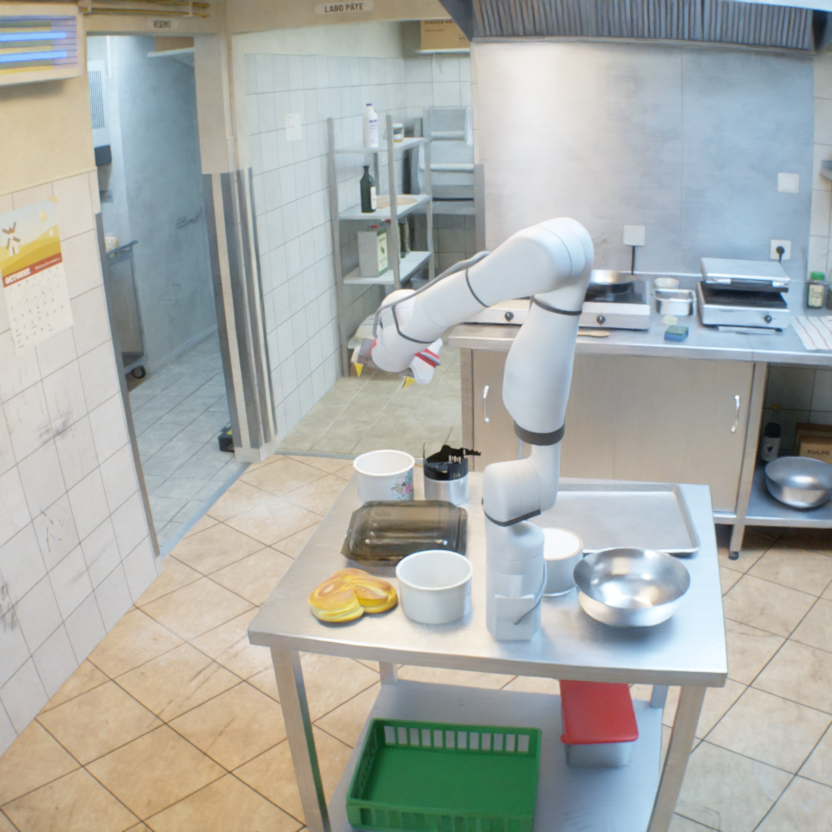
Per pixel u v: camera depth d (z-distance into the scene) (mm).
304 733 1617
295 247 4380
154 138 5215
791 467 3260
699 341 2875
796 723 2278
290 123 4153
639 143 3225
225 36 3368
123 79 4755
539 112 3261
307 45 4267
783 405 3531
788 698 2390
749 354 2786
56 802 2064
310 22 3291
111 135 4844
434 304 1258
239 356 3927
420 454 4177
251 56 3633
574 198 3377
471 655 1410
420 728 2015
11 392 2316
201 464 4148
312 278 4653
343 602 1498
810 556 3139
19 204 2261
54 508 2549
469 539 1766
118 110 4768
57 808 2041
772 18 2733
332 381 5091
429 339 1337
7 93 2119
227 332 3889
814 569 3051
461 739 2100
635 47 3065
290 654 1531
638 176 3282
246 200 3721
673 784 1480
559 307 1174
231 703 2518
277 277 4185
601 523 1798
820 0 2224
